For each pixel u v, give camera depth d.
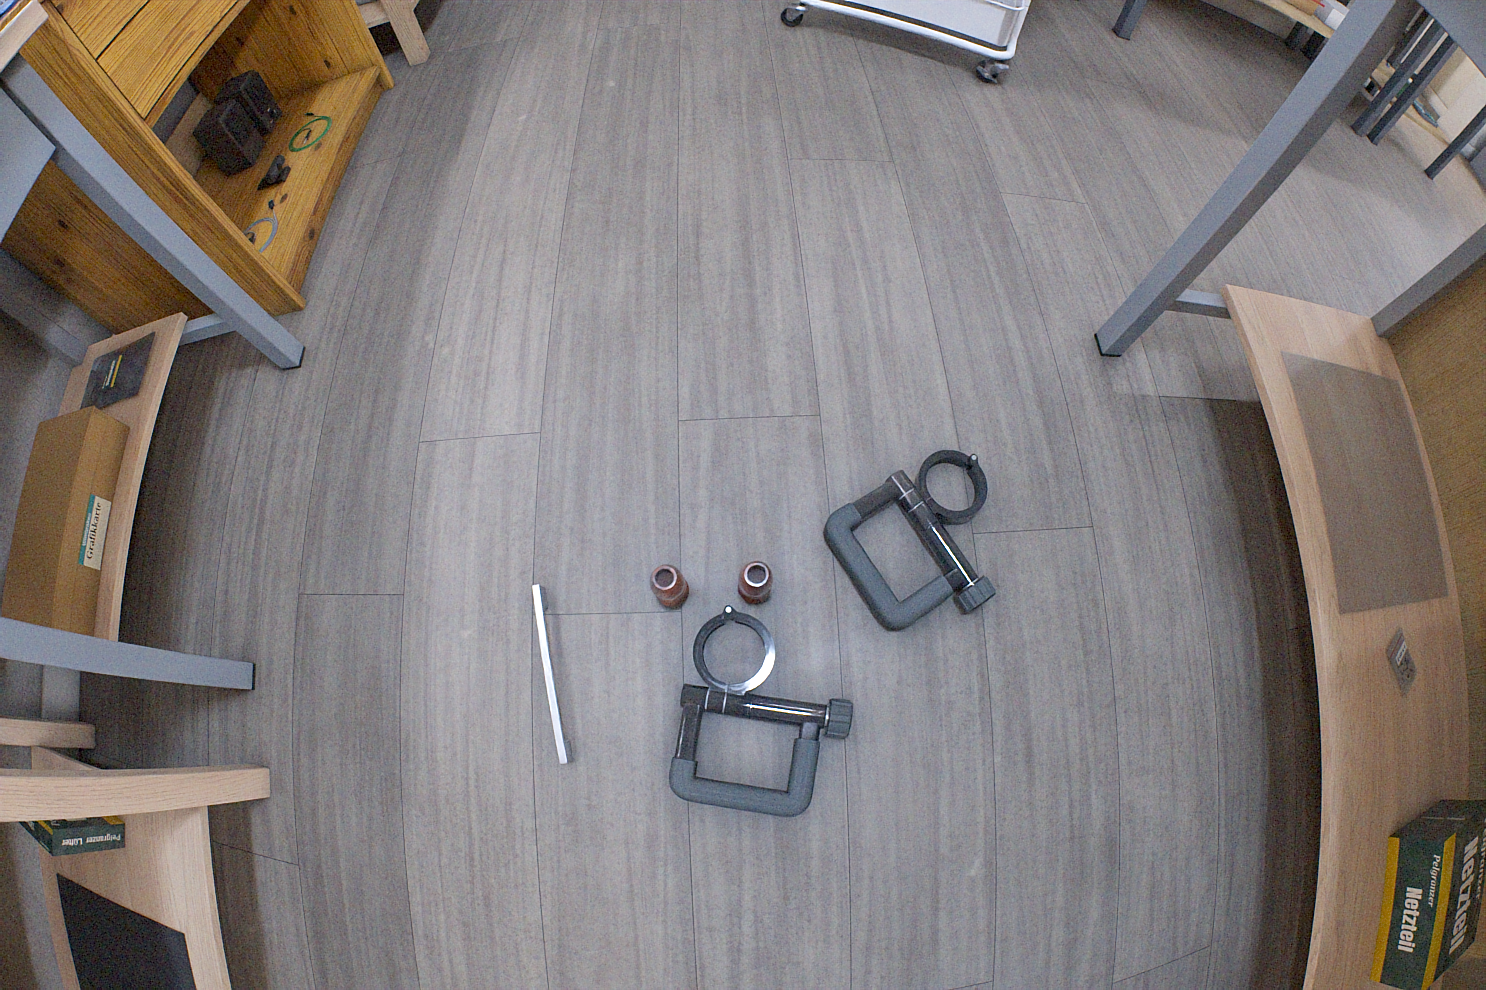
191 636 0.744
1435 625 0.528
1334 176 1.042
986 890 0.642
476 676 0.731
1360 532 0.575
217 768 0.602
